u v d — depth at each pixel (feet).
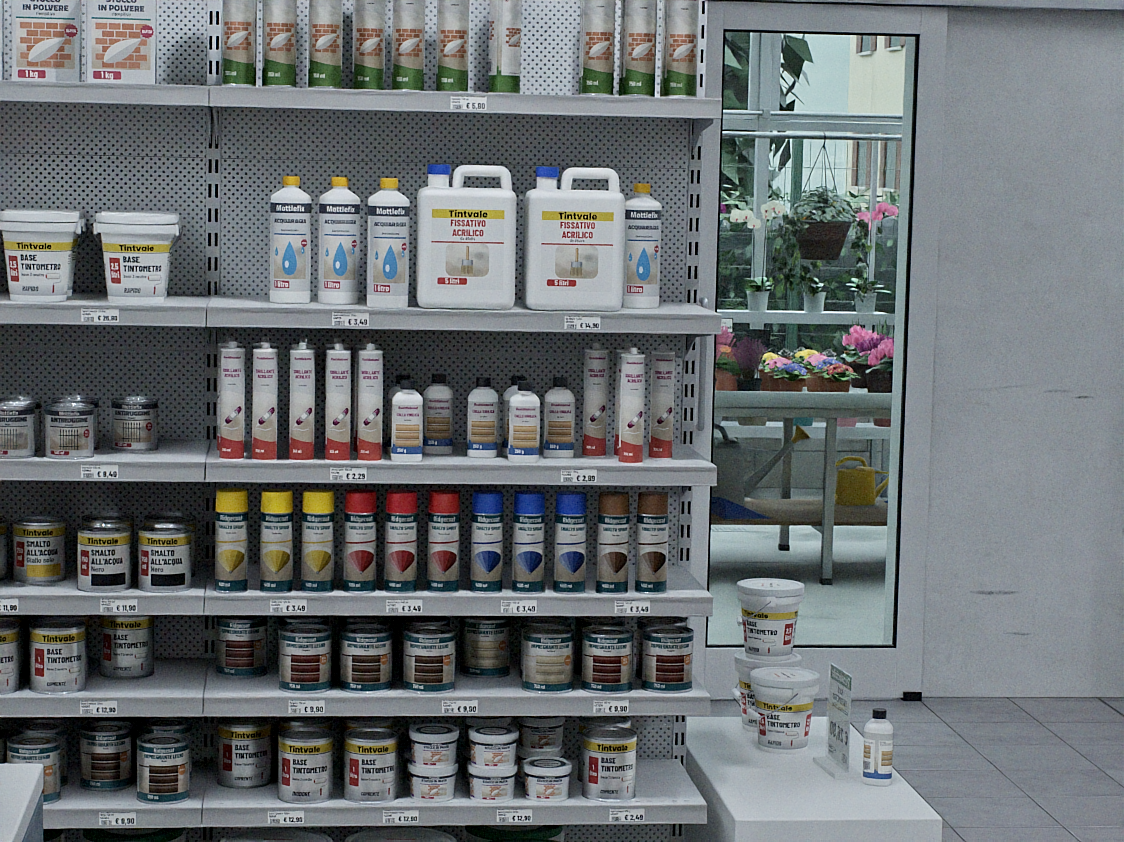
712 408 25.783
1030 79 25.901
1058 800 22.337
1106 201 26.125
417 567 17.045
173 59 16.645
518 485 17.198
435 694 16.086
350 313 15.720
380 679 16.085
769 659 18.585
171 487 16.950
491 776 16.187
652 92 16.087
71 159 16.646
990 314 26.126
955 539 26.348
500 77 16.302
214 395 16.907
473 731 16.283
